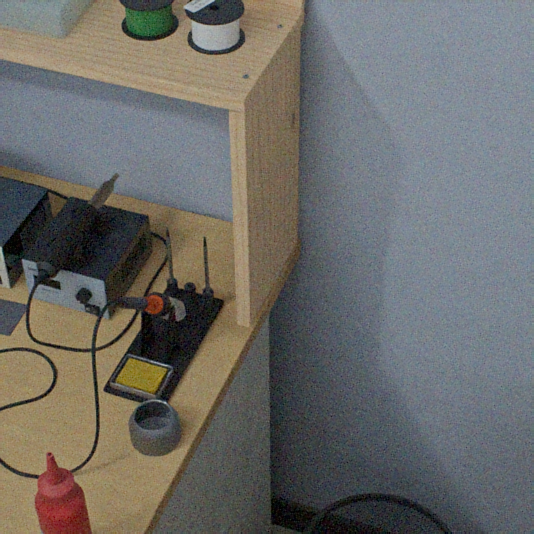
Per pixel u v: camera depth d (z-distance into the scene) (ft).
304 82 5.026
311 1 4.742
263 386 5.863
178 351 5.034
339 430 6.541
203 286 5.360
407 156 5.089
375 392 6.213
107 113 5.570
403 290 5.637
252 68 4.411
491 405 5.952
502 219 5.130
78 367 5.019
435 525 6.807
